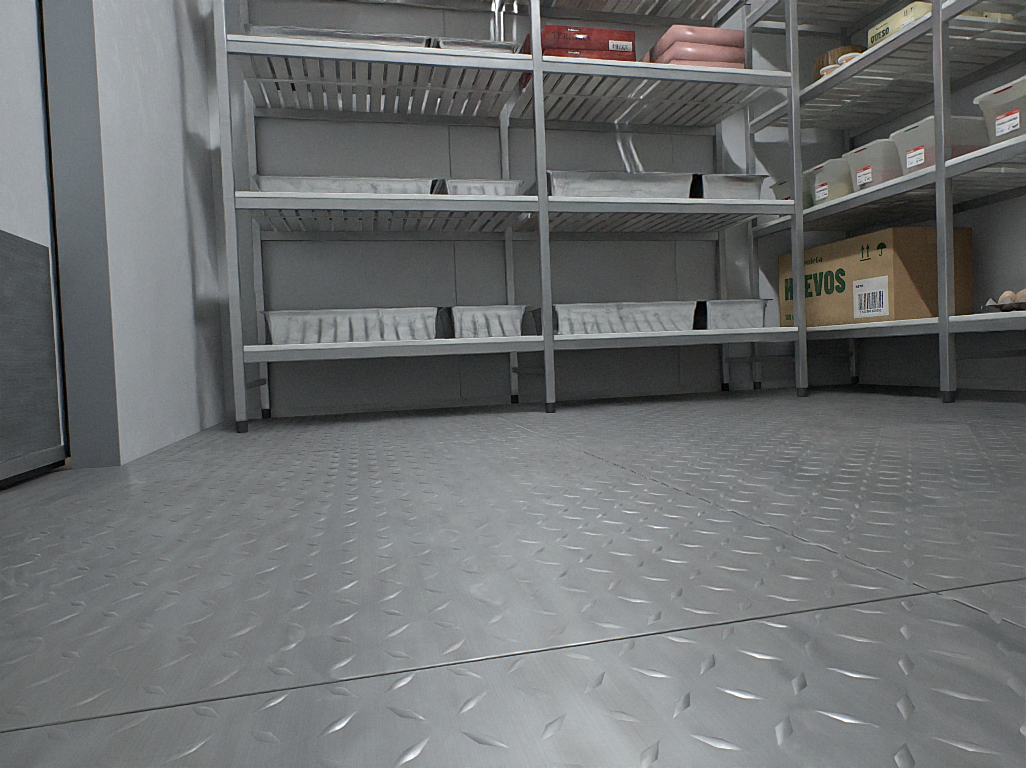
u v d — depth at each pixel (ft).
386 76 6.679
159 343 5.022
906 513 2.193
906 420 4.706
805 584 1.585
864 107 8.068
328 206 5.957
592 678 1.168
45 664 1.322
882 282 6.895
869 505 2.320
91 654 1.359
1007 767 0.884
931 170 5.901
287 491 3.026
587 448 3.987
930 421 4.593
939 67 5.769
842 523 2.104
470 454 3.942
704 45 7.056
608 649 1.283
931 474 2.800
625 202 6.612
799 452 3.514
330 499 2.808
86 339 4.021
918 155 6.269
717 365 8.738
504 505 2.557
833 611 1.419
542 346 6.450
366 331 6.329
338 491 2.975
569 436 4.599
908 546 1.832
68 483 3.505
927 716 1.010
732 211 6.901
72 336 4.003
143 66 4.963
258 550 2.075
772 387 8.841
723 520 2.191
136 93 4.766
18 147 3.657
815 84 7.305
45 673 1.282
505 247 7.907
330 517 2.479
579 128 8.105
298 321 6.171
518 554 1.919
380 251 7.694
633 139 8.399
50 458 3.844
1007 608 1.397
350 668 1.248
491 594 1.606
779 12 8.351
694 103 7.663
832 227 8.578
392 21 7.674
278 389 7.462
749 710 1.047
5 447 3.363
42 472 3.833
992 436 3.791
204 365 6.443
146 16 5.102
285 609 1.564
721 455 3.522
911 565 1.687
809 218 7.525
